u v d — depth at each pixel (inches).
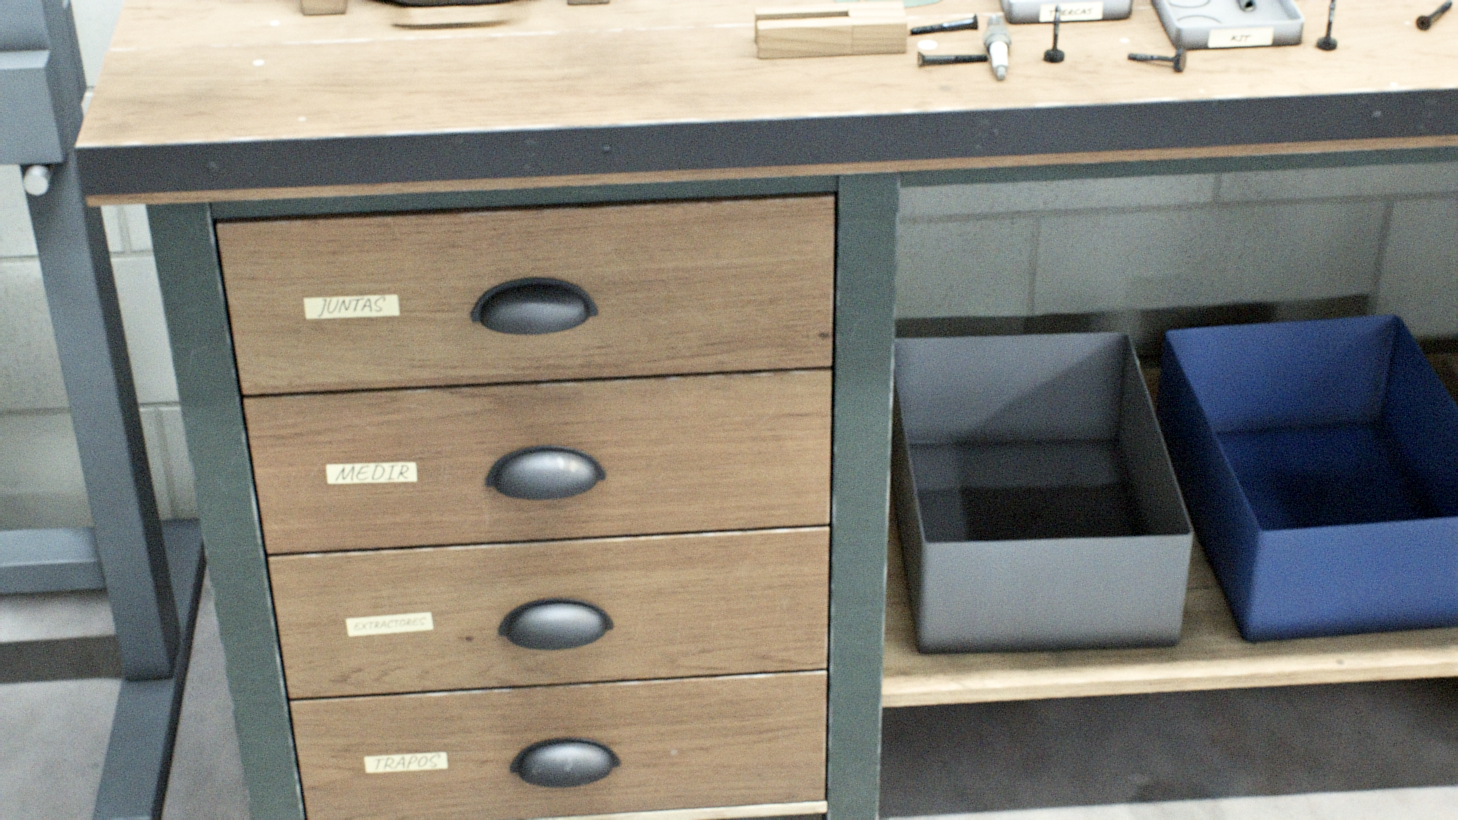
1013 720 100.64
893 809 96.35
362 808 88.90
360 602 83.32
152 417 107.02
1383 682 102.41
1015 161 73.33
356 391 78.43
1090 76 73.72
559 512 81.71
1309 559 90.32
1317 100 72.73
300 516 81.01
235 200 72.18
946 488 100.80
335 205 74.48
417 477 80.43
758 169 72.83
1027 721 100.58
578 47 75.77
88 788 97.89
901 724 100.50
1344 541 89.99
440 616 83.94
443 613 83.87
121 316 94.07
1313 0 78.08
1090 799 96.72
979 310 106.94
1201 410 95.98
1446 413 96.91
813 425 80.39
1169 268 106.40
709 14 77.67
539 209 74.94
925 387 101.93
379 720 86.49
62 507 109.48
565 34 76.55
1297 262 106.71
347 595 83.10
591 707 86.88
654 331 77.77
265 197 72.16
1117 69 74.09
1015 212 104.15
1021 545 89.13
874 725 88.39
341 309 76.40
